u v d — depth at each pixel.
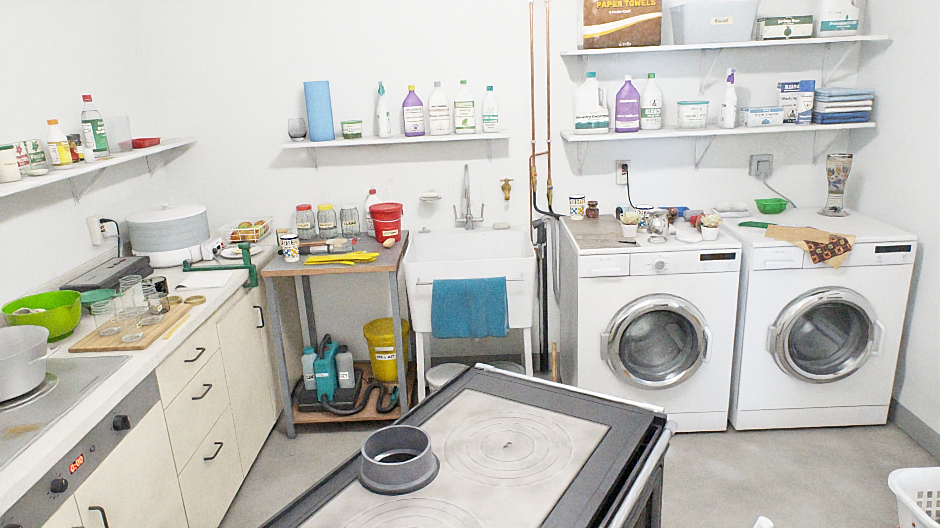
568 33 3.074
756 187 3.295
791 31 2.855
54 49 2.455
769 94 3.155
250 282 2.806
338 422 3.185
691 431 2.933
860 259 2.674
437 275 2.813
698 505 2.478
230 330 2.533
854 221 2.899
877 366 2.827
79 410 1.603
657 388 2.813
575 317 2.836
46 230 2.364
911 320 2.805
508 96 3.163
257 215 3.351
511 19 3.056
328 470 2.808
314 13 3.052
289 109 3.187
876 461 2.686
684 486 2.590
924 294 2.716
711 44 2.803
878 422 2.914
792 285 2.714
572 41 3.085
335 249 2.984
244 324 2.684
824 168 3.264
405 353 3.362
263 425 2.858
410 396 3.194
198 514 2.187
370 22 3.063
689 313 2.704
